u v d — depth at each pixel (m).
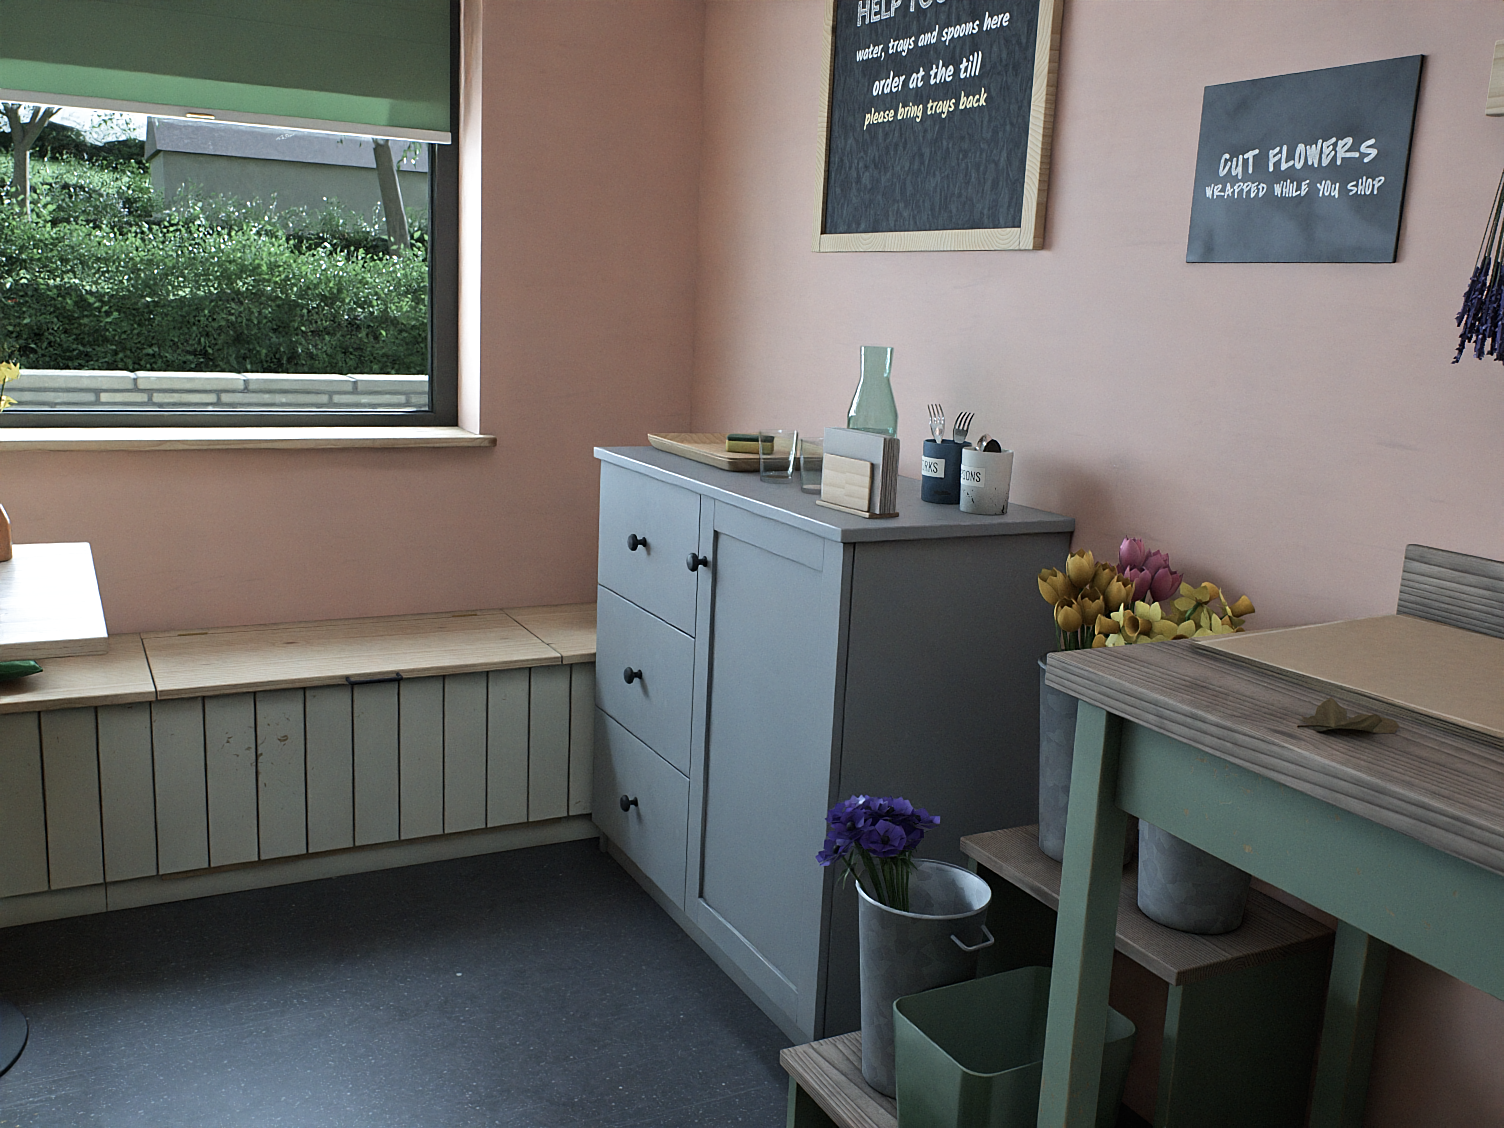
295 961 2.450
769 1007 2.331
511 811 2.932
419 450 3.125
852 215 2.678
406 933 2.575
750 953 2.314
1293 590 1.791
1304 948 1.728
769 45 2.971
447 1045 2.204
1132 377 2.035
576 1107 2.054
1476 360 1.547
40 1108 1.990
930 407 2.502
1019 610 2.154
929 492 2.248
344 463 3.052
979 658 2.135
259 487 2.977
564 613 3.262
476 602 3.261
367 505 3.095
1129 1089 2.119
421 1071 2.128
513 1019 2.291
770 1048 2.240
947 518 2.094
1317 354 1.739
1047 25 2.127
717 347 3.273
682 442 2.863
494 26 3.017
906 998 1.691
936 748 2.130
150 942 2.494
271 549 3.015
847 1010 2.151
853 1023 2.162
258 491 2.978
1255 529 1.842
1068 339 2.157
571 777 2.983
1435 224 1.584
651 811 2.672
